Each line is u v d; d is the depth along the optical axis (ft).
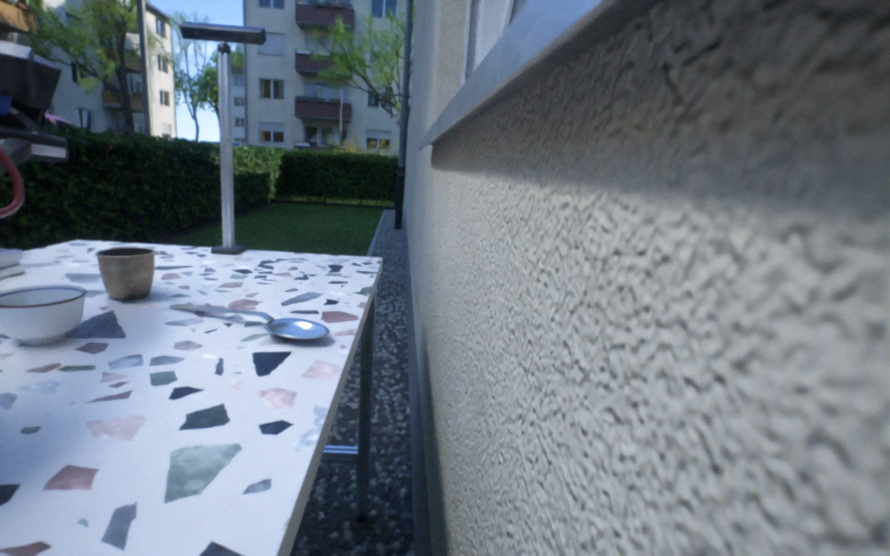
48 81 1.770
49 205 10.783
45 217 10.620
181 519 0.939
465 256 1.818
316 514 4.166
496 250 1.255
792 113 0.315
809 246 0.296
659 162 0.477
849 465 0.264
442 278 2.671
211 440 1.206
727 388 0.363
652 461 0.460
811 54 0.303
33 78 1.624
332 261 3.452
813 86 0.300
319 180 32.497
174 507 0.969
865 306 0.259
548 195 0.836
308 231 20.342
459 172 2.141
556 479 0.719
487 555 1.158
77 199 11.934
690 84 0.431
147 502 0.978
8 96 1.597
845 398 0.268
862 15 0.271
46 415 1.262
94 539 0.877
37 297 1.809
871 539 0.250
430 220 3.941
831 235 0.282
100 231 12.922
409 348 7.220
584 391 0.634
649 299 0.484
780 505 0.308
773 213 0.327
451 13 4.000
